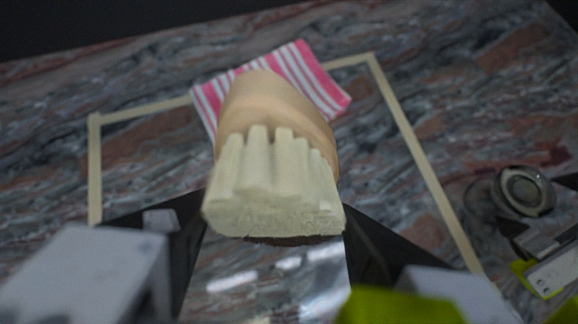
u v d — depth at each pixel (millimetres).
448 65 483
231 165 79
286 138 82
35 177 397
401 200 385
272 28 519
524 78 472
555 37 511
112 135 425
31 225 370
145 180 396
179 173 400
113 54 492
